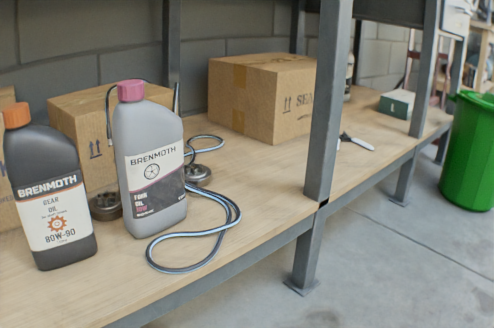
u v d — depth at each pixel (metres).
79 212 0.409
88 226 0.428
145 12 0.859
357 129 1.002
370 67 1.843
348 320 0.639
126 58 0.873
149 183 0.467
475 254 0.811
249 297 0.698
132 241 0.490
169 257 0.466
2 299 0.339
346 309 0.668
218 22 1.044
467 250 0.831
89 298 0.376
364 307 0.670
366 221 0.971
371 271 0.775
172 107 0.708
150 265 0.447
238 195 0.630
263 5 1.147
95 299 0.377
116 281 0.411
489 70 3.289
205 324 0.624
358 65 1.565
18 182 0.342
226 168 0.727
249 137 0.894
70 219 0.402
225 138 0.880
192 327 0.614
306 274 0.695
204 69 1.076
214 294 0.700
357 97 1.379
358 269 0.783
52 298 0.363
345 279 0.752
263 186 0.664
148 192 0.471
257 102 0.844
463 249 0.836
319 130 0.573
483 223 0.952
